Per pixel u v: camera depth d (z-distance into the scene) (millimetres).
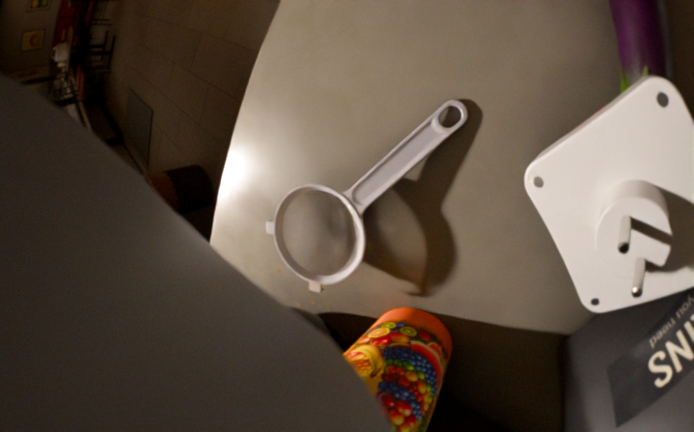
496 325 163
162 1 1671
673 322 50
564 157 90
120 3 2256
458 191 155
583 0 78
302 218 221
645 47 51
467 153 146
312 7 164
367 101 167
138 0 1931
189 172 1678
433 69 141
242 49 1347
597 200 83
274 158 219
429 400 126
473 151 144
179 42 1639
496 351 166
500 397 172
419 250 178
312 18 167
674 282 53
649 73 54
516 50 113
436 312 184
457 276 169
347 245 206
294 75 188
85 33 3404
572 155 86
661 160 51
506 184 139
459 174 152
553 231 108
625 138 62
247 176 241
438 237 169
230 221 272
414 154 154
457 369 187
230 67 1428
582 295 102
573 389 92
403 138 163
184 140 1856
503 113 129
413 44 142
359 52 159
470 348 177
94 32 3190
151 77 1972
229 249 288
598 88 94
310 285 197
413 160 155
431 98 147
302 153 204
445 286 175
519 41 110
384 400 112
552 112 114
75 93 2856
